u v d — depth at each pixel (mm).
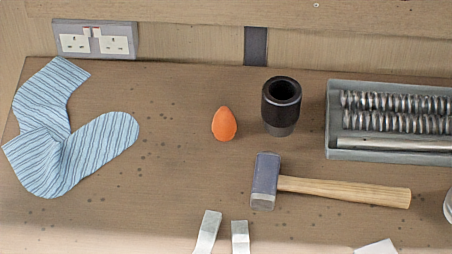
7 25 1534
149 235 1322
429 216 1341
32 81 1522
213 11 1419
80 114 1476
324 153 1421
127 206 1356
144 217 1343
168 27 1512
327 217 1342
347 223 1335
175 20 1442
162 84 1519
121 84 1519
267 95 1376
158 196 1369
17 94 1502
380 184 1381
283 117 1388
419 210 1348
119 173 1397
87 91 1510
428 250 1301
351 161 1411
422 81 1522
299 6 1395
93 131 1448
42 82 1520
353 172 1397
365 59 1541
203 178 1391
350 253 1300
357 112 1435
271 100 1369
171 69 1541
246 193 1372
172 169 1402
